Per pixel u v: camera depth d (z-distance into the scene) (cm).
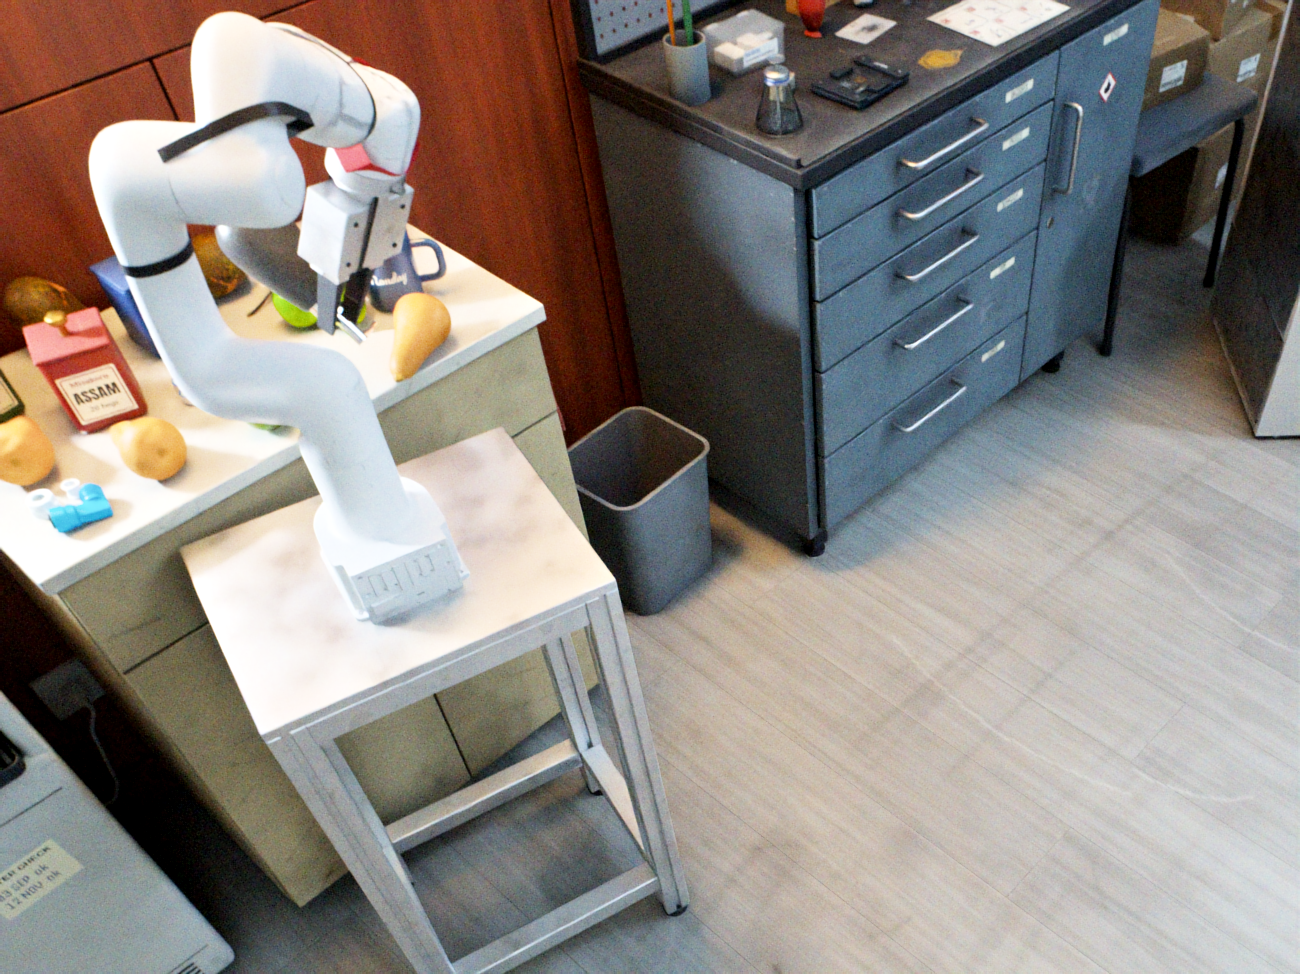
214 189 100.4
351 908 195.9
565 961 190.1
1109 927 193.8
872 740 216.8
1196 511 253.7
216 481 137.8
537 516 141.5
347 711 126.6
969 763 213.7
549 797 209.2
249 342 115.6
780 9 204.9
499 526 140.5
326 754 167.2
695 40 181.6
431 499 132.4
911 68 191.5
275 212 102.5
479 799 192.5
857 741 216.7
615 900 181.4
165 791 209.2
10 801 143.6
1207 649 230.1
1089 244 249.5
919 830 205.1
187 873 199.9
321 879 187.8
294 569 136.2
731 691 223.8
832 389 207.2
